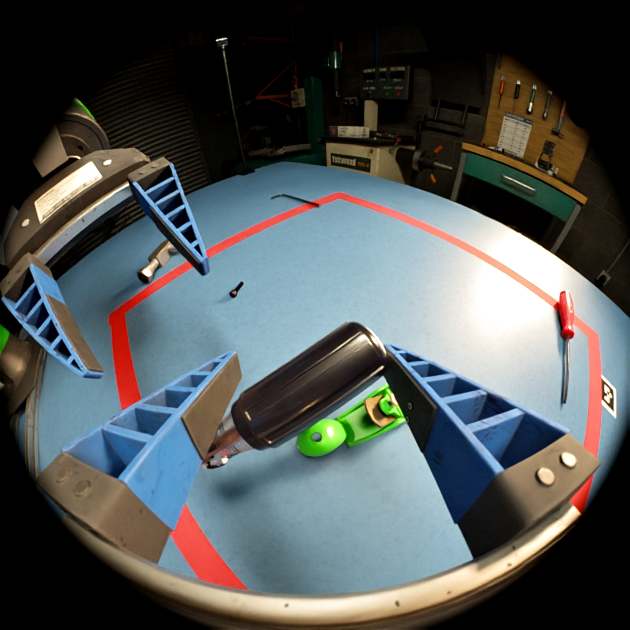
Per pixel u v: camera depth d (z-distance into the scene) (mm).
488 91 630
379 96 961
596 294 249
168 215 91
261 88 1636
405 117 1172
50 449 123
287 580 88
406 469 143
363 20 657
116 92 987
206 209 534
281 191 559
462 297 260
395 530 112
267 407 78
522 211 985
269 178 682
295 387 79
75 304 321
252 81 1645
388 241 350
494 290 266
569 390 152
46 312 56
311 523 121
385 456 153
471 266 303
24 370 171
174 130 1879
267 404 78
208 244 388
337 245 347
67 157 57
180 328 253
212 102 1722
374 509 125
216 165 2696
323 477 146
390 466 147
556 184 485
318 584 86
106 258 444
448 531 103
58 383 192
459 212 447
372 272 298
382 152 985
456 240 355
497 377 183
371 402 158
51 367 210
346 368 80
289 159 1503
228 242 382
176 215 95
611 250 541
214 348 231
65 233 68
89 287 357
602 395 130
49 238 60
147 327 258
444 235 366
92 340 247
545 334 208
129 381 202
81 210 73
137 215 2251
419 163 1055
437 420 50
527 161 749
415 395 64
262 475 147
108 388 194
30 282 52
